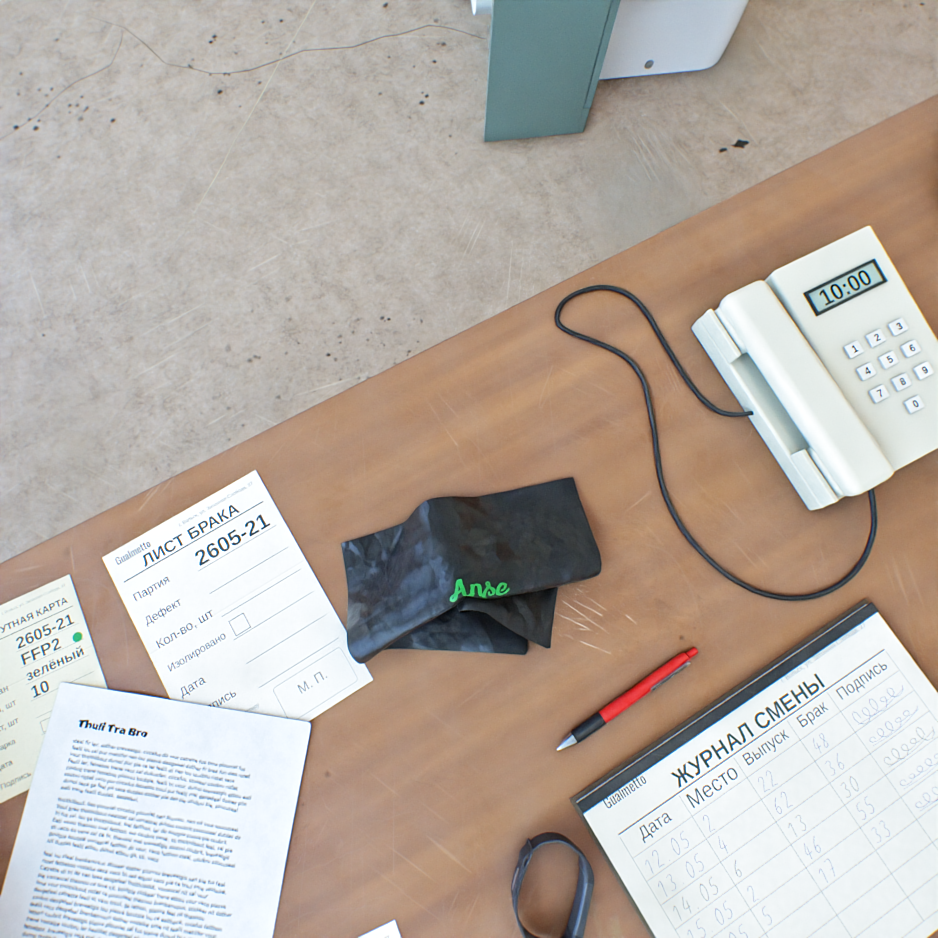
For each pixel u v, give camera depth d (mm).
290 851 433
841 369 487
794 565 487
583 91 1355
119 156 1445
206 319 1347
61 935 418
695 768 442
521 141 1470
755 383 502
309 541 486
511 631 466
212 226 1403
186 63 1512
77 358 1321
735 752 445
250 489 495
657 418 515
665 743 444
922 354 494
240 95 1491
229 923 421
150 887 425
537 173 1449
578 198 1434
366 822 438
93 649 463
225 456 502
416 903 427
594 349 529
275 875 428
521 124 1426
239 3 1559
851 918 420
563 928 424
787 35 1558
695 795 438
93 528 486
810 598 477
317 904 426
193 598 473
